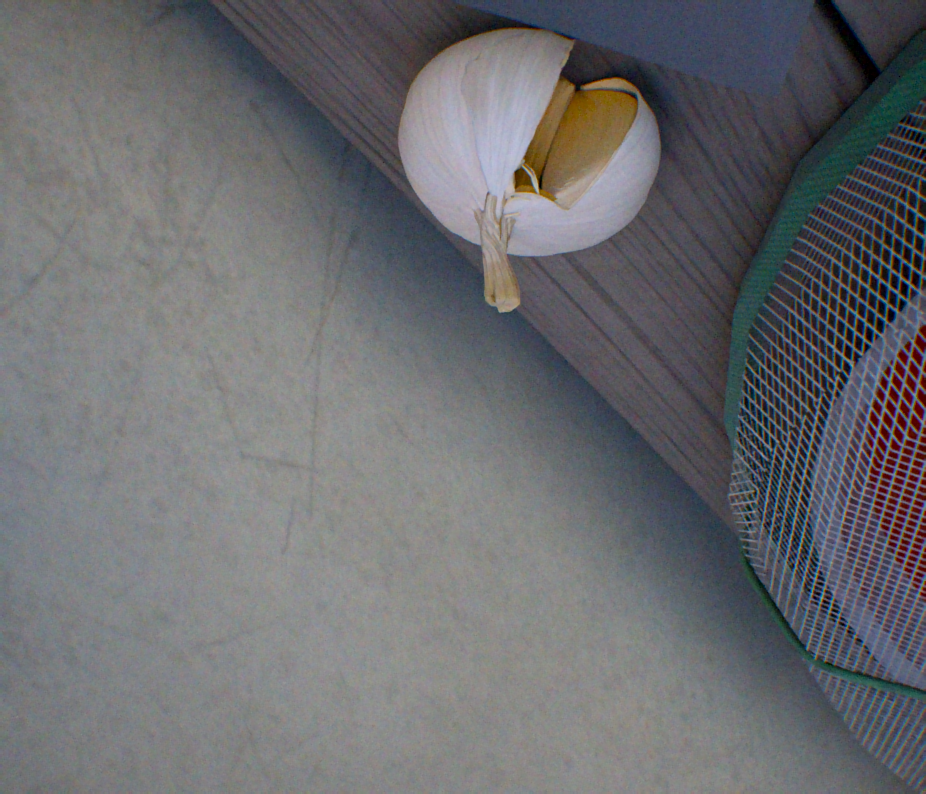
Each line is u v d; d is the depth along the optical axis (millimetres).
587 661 460
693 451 455
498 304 307
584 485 472
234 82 390
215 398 370
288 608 376
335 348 402
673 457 462
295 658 375
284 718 369
